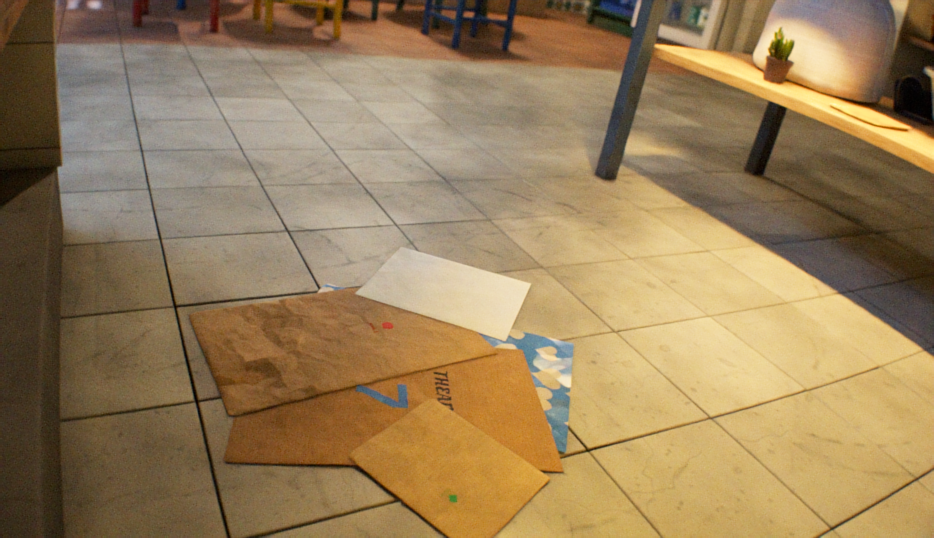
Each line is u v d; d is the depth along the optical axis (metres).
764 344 1.053
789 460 0.810
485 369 0.874
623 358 0.955
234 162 1.379
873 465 0.819
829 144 2.424
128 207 1.130
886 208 1.837
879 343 1.116
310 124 1.686
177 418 0.717
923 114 1.293
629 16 4.139
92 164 1.262
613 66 3.139
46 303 0.670
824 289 1.275
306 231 1.153
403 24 3.273
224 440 0.701
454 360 0.878
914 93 1.300
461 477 0.702
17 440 0.496
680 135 2.163
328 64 2.278
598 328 1.018
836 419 0.900
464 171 1.549
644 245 1.326
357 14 3.321
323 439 0.721
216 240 1.075
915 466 0.826
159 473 0.647
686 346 1.012
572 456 0.761
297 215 1.204
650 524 0.693
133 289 0.919
